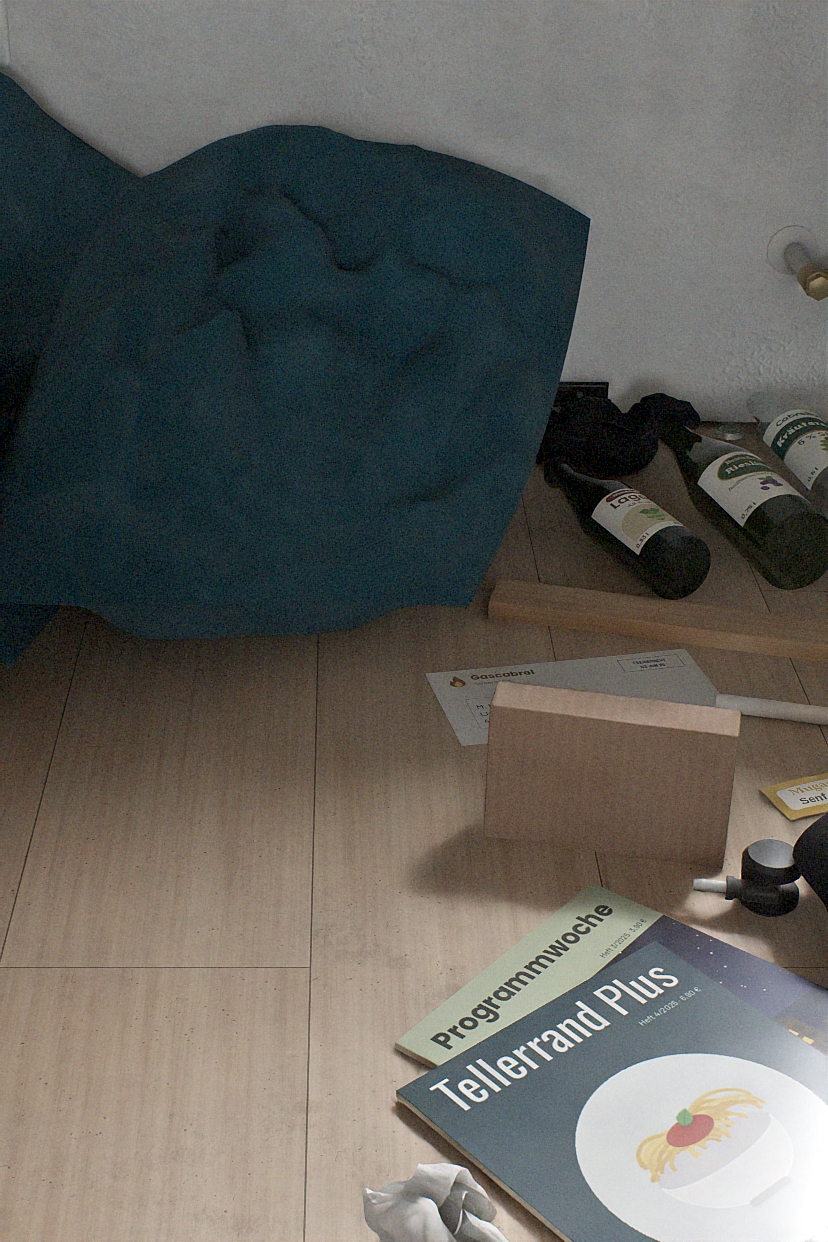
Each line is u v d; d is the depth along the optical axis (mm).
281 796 1364
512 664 1545
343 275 1615
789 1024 1145
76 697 1482
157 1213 1004
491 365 1654
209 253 1602
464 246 1645
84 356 1467
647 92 1870
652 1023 1129
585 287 1959
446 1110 1066
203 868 1283
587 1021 1131
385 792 1371
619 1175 1023
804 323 1984
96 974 1180
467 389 1625
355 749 1423
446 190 1629
